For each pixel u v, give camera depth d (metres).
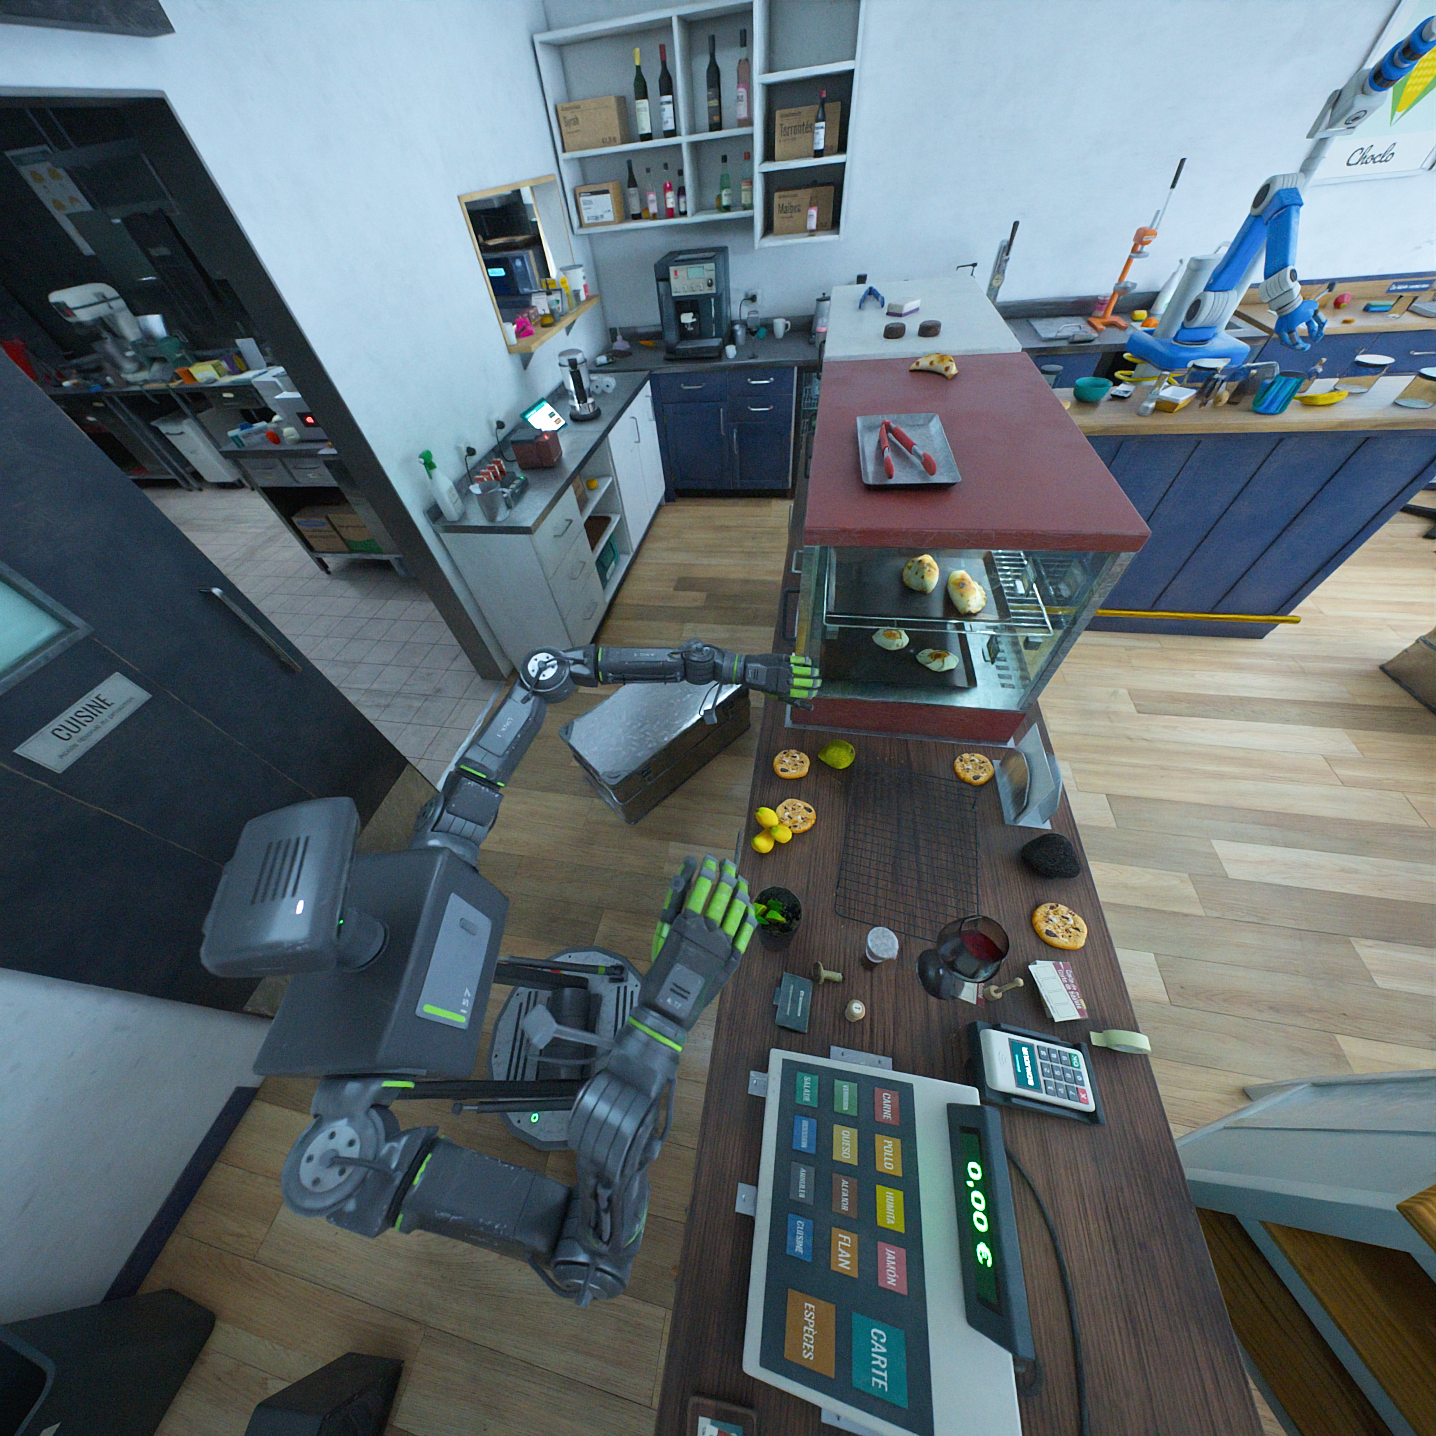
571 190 2.901
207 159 1.275
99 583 1.115
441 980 0.681
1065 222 2.807
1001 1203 0.558
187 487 5.001
